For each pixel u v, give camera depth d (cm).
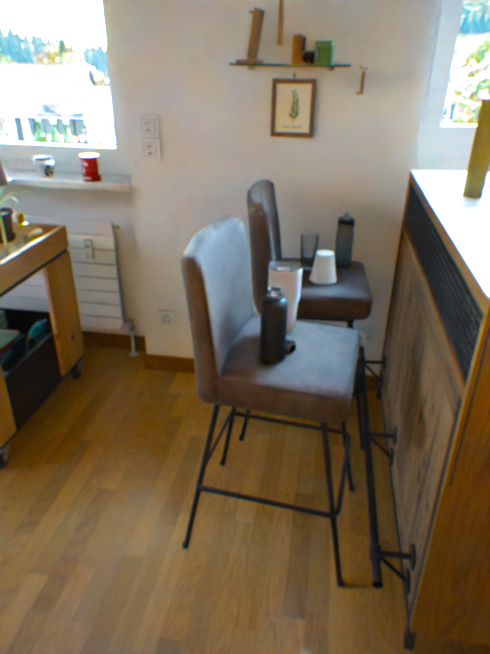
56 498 193.0
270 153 215.2
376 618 153.5
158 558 170.5
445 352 124.7
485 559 123.3
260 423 233.5
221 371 142.8
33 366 219.5
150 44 204.2
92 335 290.6
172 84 209.4
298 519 185.4
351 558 171.4
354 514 187.8
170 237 239.0
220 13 195.7
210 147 218.0
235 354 150.4
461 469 112.9
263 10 188.2
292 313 157.3
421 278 162.9
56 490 196.5
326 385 136.7
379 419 237.2
